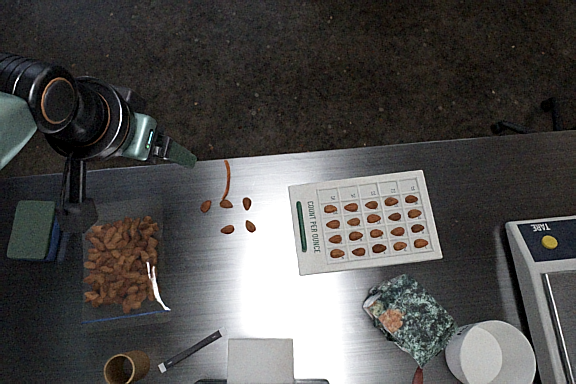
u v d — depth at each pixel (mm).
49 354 607
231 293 628
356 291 623
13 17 1940
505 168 677
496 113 1705
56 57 1858
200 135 1713
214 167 693
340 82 1772
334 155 693
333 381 585
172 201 676
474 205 659
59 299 632
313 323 611
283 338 553
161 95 1778
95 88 334
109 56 1850
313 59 1811
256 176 685
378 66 1791
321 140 1690
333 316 613
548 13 1854
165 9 1922
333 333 605
